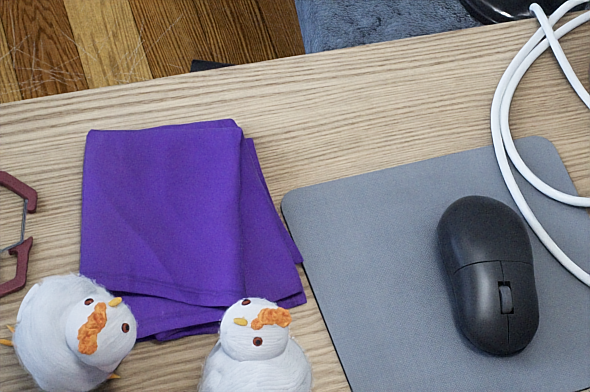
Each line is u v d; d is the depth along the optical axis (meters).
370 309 1.041
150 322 0.996
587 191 1.132
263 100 1.115
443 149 1.125
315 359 1.018
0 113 1.066
